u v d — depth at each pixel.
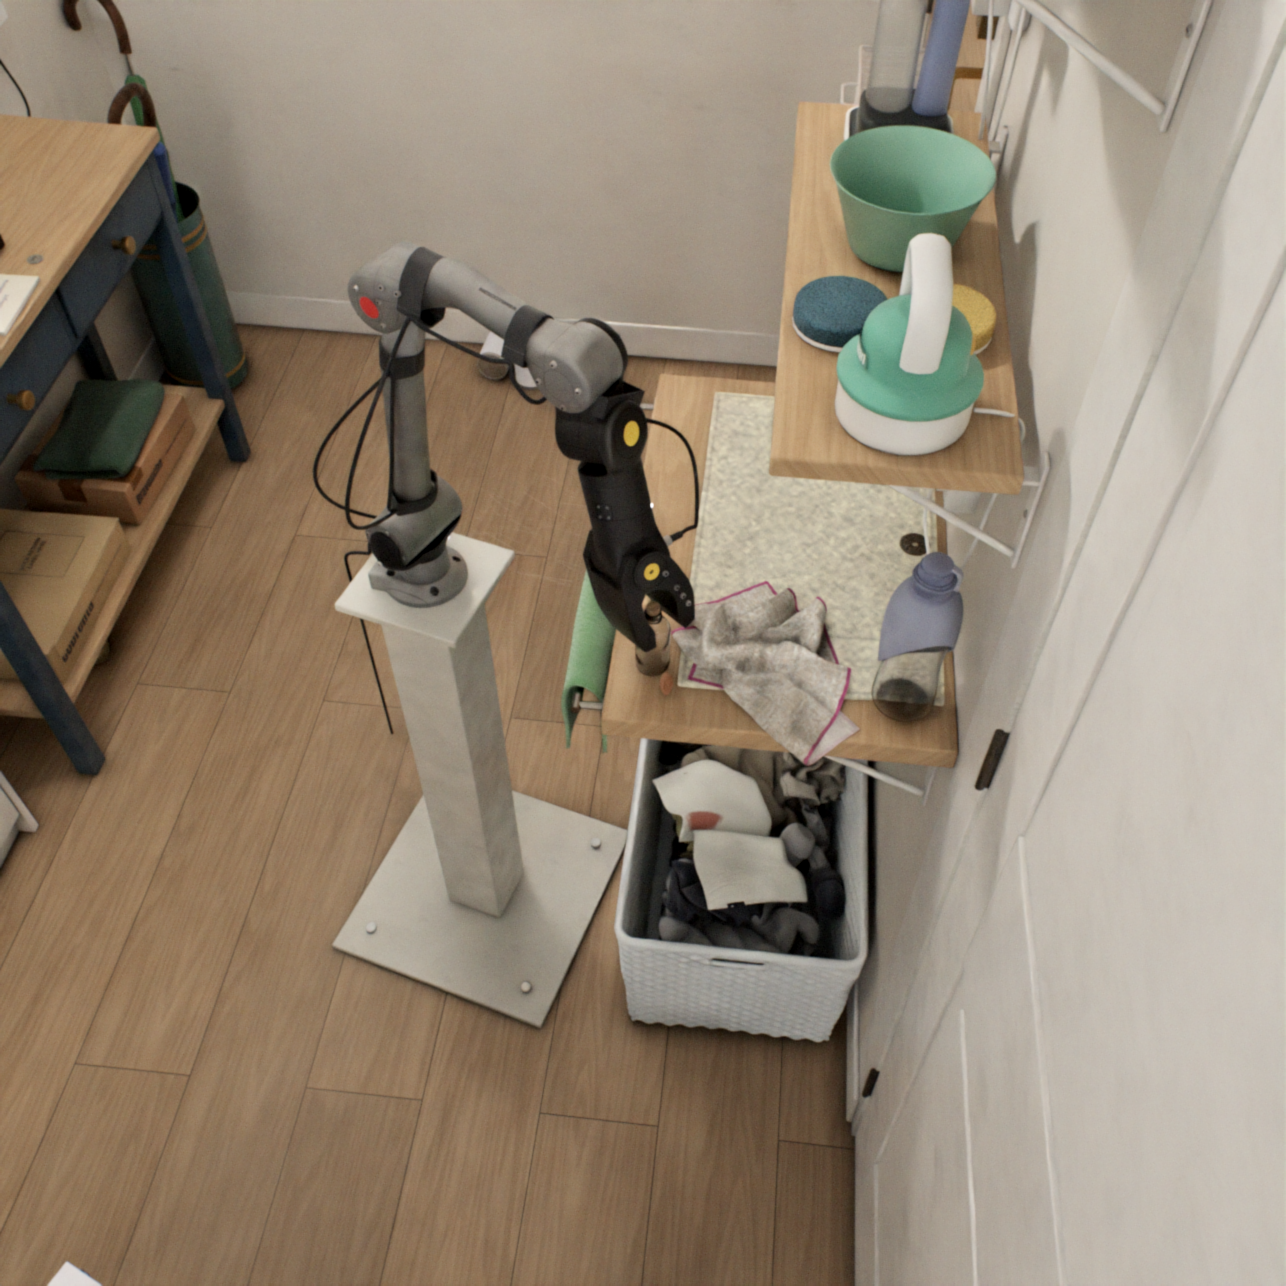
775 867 1.998
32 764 2.415
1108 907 0.818
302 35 2.700
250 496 2.890
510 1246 1.880
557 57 2.676
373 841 2.315
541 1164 1.955
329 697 2.525
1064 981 0.904
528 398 1.187
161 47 2.757
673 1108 2.012
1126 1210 0.740
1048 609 1.021
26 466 2.524
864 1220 1.799
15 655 2.121
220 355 3.039
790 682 1.363
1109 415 0.899
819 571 1.508
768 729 1.357
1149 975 0.733
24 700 2.276
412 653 1.664
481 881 2.116
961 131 1.394
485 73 2.720
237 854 2.295
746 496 1.589
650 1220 1.906
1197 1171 0.643
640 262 3.036
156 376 3.129
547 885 2.246
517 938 2.180
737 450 1.644
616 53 2.656
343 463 2.965
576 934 2.186
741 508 1.575
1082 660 0.924
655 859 2.274
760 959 1.828
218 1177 1.938
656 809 2.280
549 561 2.772
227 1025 2.091
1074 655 0.947
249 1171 1.944
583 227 2.980
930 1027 1.408
